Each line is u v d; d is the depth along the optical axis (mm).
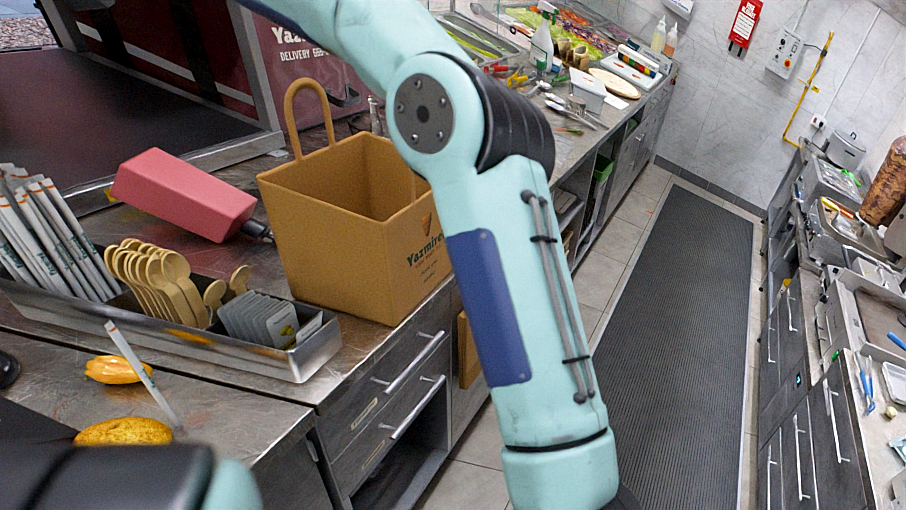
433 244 872
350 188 831
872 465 1254
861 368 1552
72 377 574
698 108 3837
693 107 3831
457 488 1502
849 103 3822
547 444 379
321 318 691
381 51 336
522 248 362
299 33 371
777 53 3507
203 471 108
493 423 1716
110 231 712
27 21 901
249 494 115
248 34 844
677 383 2351
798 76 3679
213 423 612
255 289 761
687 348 2584
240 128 922
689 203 3950
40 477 88
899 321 2148
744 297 3299
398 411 989
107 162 740
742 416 2417
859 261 2406
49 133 726
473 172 341
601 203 2655
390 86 335
